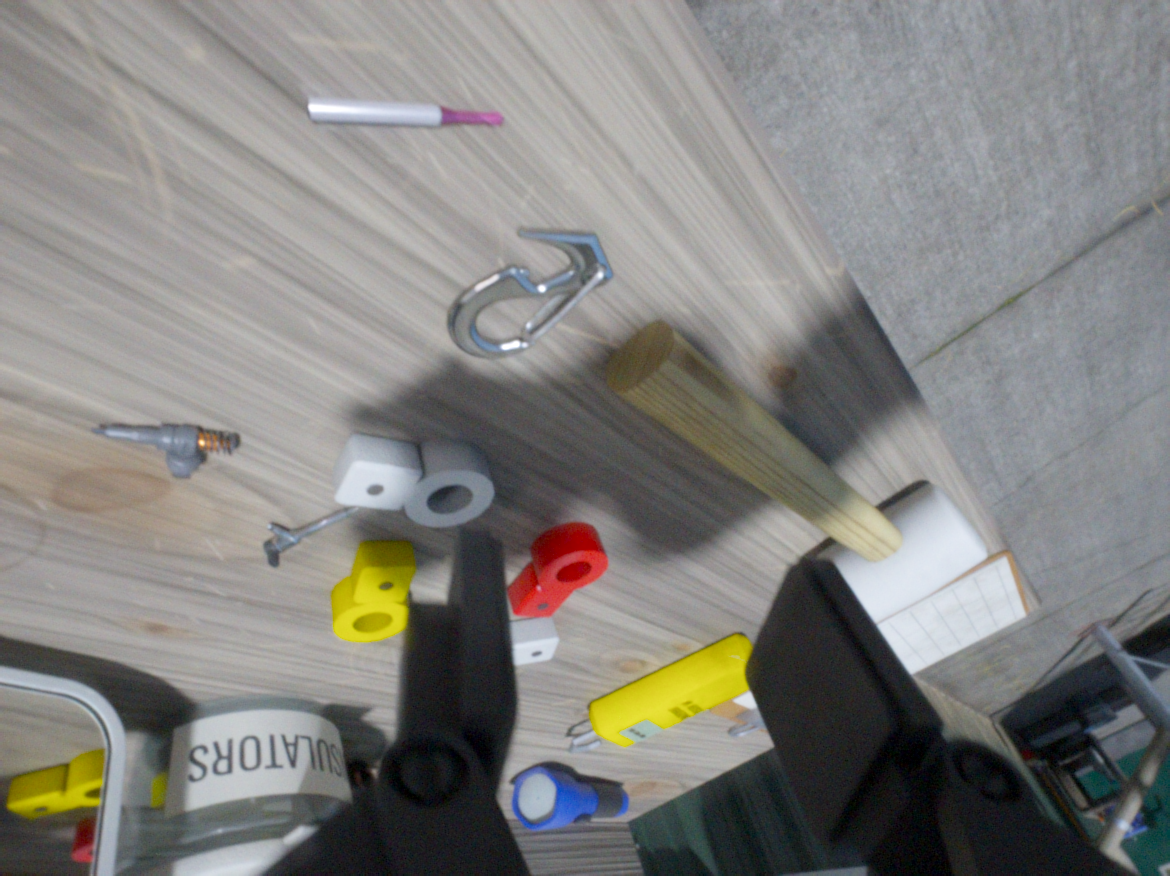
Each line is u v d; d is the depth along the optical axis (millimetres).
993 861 89
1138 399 2443
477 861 76
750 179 285
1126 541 3510
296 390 298
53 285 237
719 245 305
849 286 346
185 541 345
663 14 229
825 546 544
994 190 1541
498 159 250
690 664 613
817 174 1381
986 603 740
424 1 208
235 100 213
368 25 208
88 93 201
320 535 369
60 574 337
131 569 348
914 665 830
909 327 1802
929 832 102
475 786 83
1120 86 1431
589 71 236
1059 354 2092
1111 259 1833
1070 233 1714
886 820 107
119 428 280
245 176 230
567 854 880
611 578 487
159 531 335
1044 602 3861
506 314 300
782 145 1312
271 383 292
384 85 222
